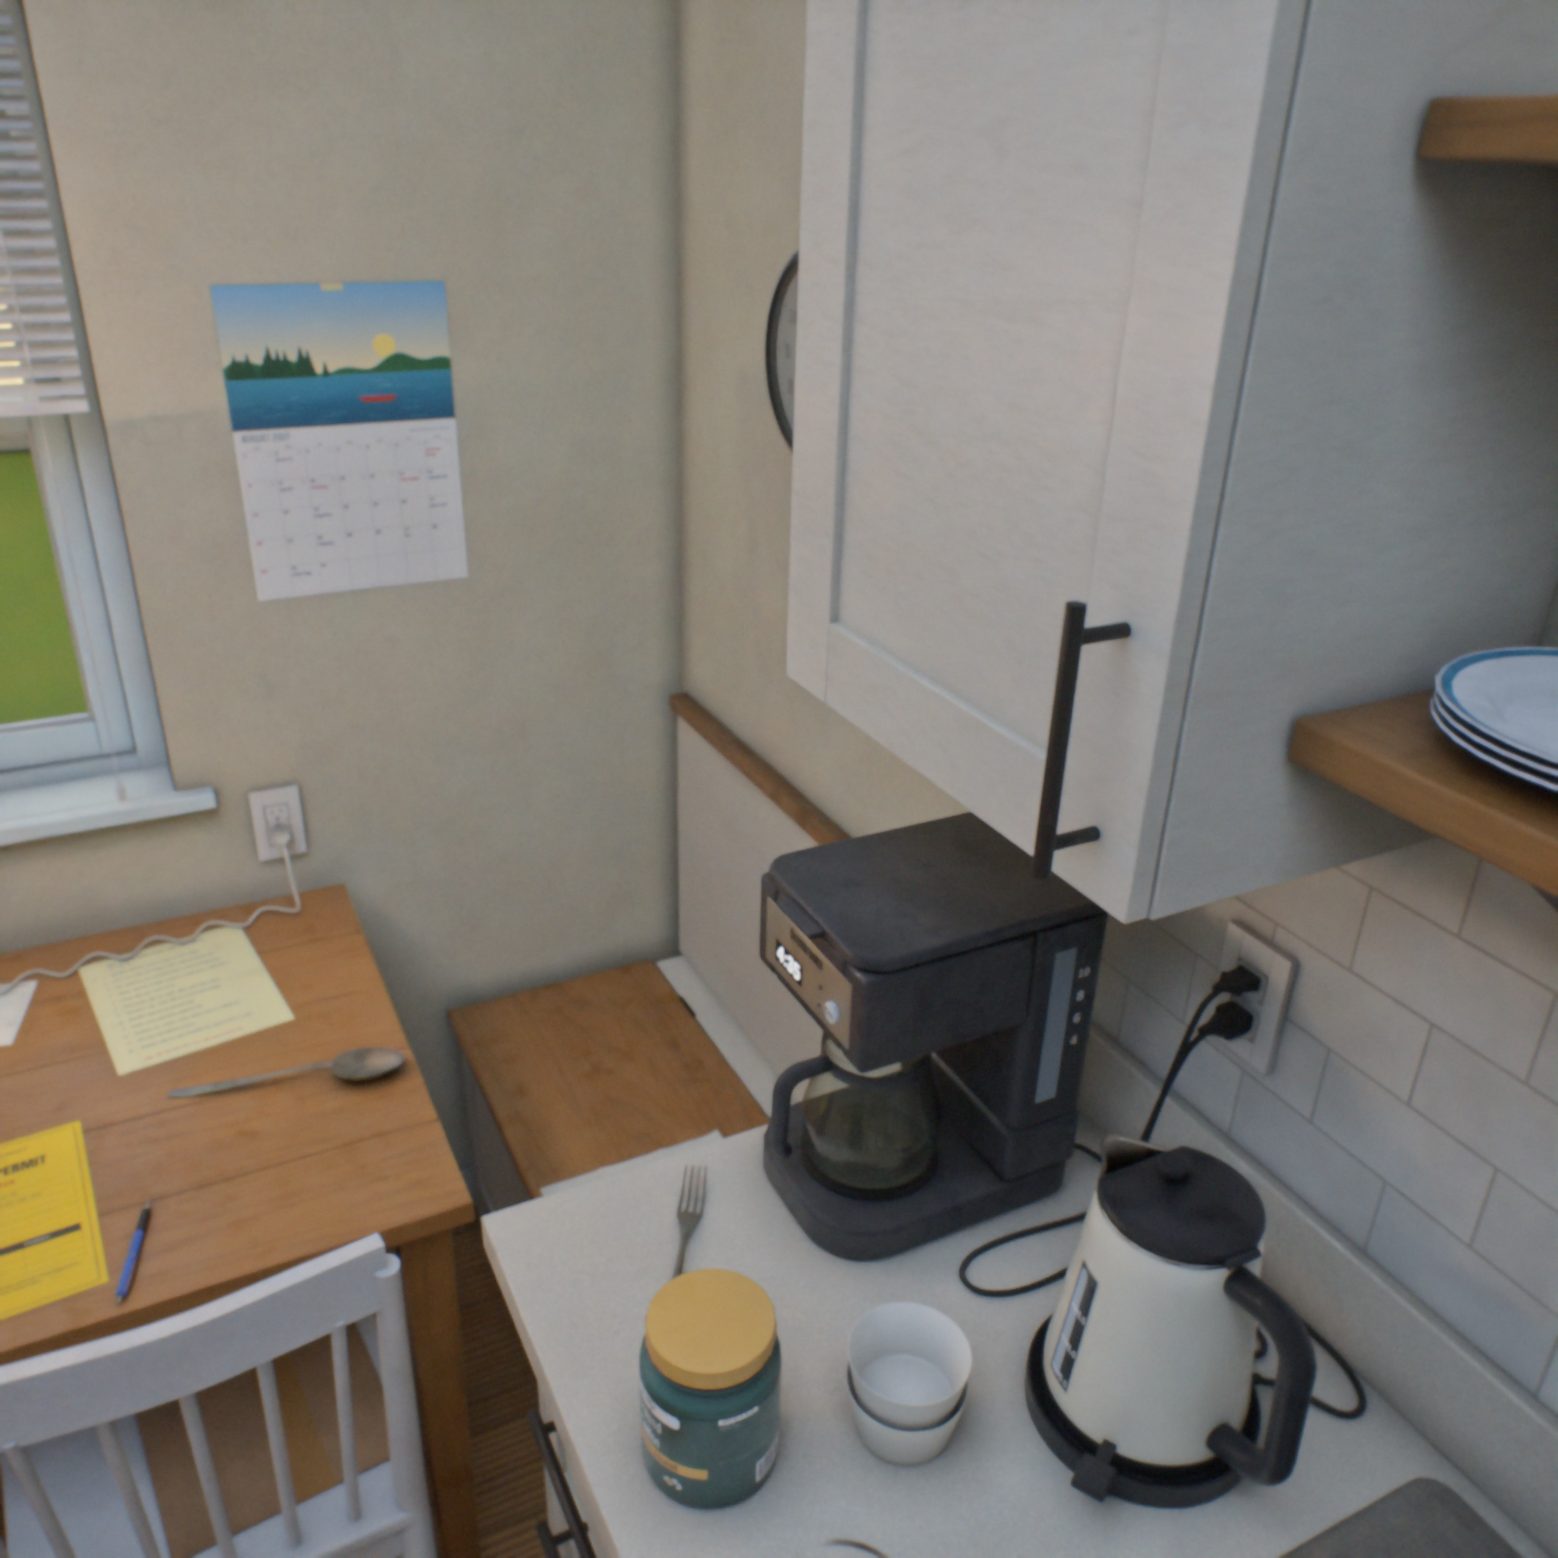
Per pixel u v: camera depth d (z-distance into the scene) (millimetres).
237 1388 1559
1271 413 661
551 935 2306
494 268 1817
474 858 2174
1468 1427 986
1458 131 609
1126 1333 939
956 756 904
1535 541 803
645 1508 957
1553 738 696
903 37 826
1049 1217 1229
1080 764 783
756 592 1895
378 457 1846
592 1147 1944
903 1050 1069
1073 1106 1206
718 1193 1246
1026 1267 1173
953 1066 1253
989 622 854
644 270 1912
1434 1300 1010
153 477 1727
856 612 1009
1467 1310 984
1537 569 815
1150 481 689
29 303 1585
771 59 1592
